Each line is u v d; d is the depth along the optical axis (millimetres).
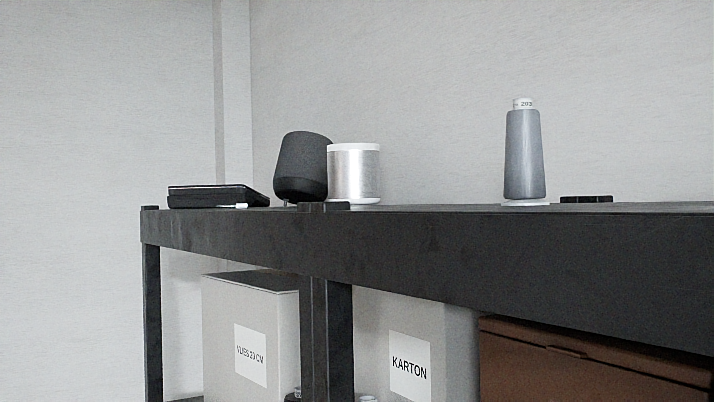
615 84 987
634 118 960
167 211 1327
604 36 1002
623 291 395
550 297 446
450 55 1325
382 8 1541
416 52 1426
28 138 2027
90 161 2112
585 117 1036
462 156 1299
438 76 1361
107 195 2136
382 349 1123
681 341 363
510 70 1179
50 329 2051
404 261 597
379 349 1133
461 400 977
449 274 540
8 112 2001
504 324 701
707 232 349
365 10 1607
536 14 1122
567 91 1067
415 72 1431
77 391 2086
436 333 981
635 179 960
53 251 2057
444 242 545
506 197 777
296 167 1562
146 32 2202
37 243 2035
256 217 908
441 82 1352
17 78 2014
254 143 2258
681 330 363
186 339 2255
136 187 2181
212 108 2308
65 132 2077
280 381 1205
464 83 1289
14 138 2008
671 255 368
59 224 2066
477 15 1252
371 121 1593
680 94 897
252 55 2259
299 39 1933
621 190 981
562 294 436
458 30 1302
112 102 2147
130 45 2176
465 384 981
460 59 1298
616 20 983
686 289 360
